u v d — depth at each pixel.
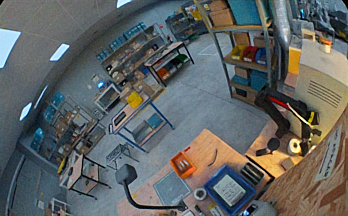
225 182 0.504
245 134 1.442
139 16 4.090
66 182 3.196
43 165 2.393
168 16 4.683
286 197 0.116
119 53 4.398
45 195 1.704
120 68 4.856
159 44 5.227
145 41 4.838
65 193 2.708
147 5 3.945
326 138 0.073
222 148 0.657
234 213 0.359
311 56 0.215
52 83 2.999
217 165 0.606
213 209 0.446
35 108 2.484
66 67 3.361
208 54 3.622
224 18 0.935
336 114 0.137
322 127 0.243
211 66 3.018
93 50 3.849
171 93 3.122
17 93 0.853
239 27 0.850
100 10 1.756
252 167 0.482
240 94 1.793
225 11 0.839
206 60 3.396
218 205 0.450
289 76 0.677
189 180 0.629
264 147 0.583
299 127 0.418
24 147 1.712
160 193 0.649
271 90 0.434
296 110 0.337
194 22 5.444
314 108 0.270
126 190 0.333
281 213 0.086
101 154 3.038
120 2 2.053
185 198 0.561
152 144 2.263
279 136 0.534
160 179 0.723
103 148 3.191
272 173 0.456
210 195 0.483
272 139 0.474
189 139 1.908
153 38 4.517
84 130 3.268
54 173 2.777
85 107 4.636
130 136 2.826
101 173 2.466
